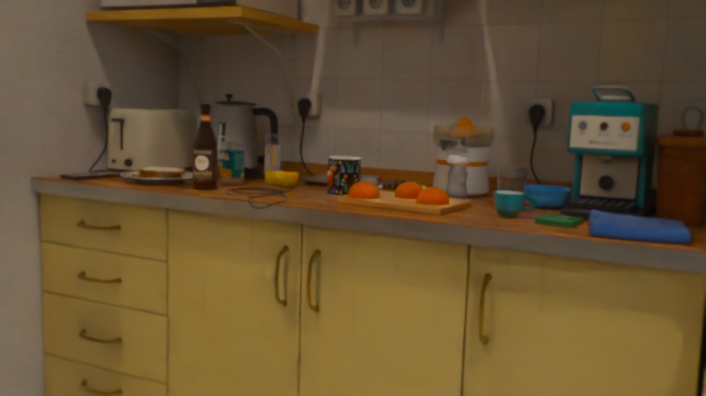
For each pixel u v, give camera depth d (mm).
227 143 1851
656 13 1718
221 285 1685
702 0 1672
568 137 1482
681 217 1432
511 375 1383
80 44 2019
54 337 1968
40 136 1927
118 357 1865
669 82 1721
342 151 2145
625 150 1425
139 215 1779
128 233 1802
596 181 1545
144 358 1823
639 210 1496
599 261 1285
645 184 1499
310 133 2189
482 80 1926
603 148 1445
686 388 1243
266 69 2236
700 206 1416
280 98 2224
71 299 1922
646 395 1274
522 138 1894
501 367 1391
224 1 1824
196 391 1755
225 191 1741
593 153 1460
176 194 1685
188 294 1734
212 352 1719
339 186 1703
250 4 1897
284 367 1627
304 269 1574
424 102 2009
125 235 1808
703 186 1407
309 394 1604
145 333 1812
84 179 1883
